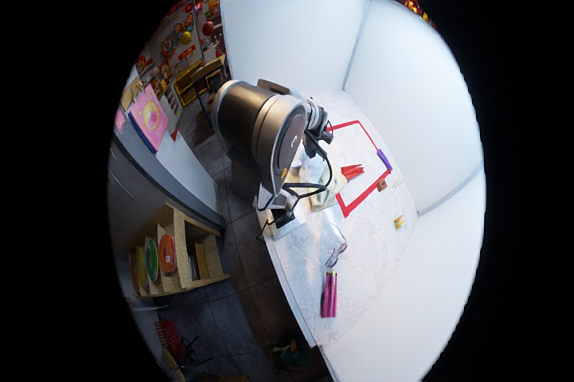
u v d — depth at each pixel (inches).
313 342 12.79
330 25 16.95
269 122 2.75
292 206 12.40
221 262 38.27
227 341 26.24
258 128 2.96
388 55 15.42
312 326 13.83
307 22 15.63
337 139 26.99
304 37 19.07
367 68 24.41
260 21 12.37
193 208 23.16
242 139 3.31
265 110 2.87
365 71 25.70
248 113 2.95
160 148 12.35
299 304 15.08
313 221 19.77
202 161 52.33
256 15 10.83
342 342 11.77
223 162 53.25
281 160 3.64
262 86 4.13
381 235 19.92
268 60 21.17
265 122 2.77
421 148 17.81
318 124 10.16
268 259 41.56
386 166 26.73
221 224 39.54
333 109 31.61
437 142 11.94
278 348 27.18
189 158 26.42
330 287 16.30
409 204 23.69
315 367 25.85
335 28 17.80
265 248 42.81
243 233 43.58
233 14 8.31
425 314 4.01
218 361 20.02
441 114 8.11
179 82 53.95
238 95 3.05
